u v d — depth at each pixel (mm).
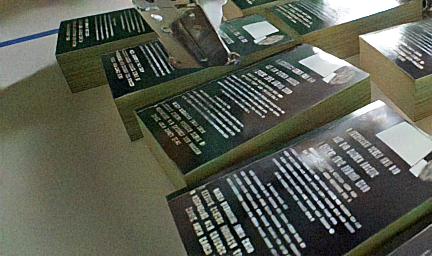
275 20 498
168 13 312
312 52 416
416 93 371
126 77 379
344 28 472
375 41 430
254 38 439
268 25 469
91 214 304
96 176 337
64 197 318
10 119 404
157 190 323
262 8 520
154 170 341
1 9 649
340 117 363
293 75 376
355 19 476
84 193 322
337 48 477
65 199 317
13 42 548
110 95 437
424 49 411
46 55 515
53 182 332
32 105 424
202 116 327
